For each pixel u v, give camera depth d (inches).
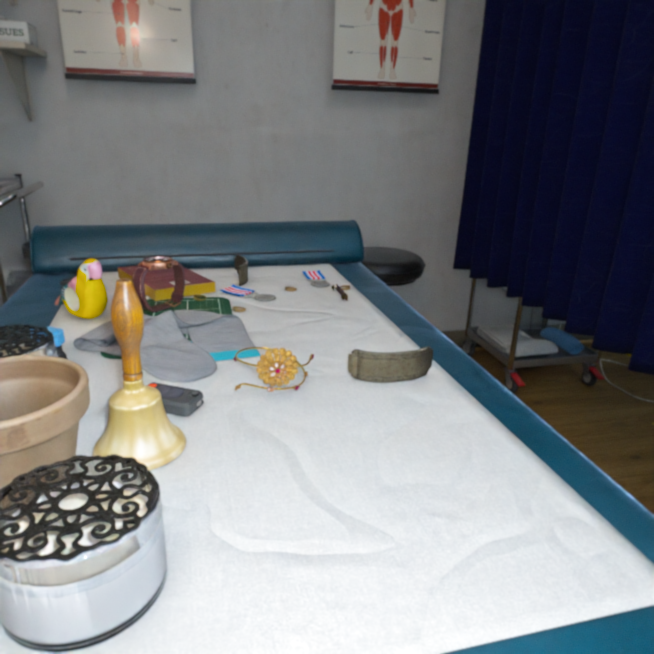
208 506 17.13
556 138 65.80
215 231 44.55
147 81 75.11
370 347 29.59
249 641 12.81
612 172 57.69
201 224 45.28
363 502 17.52
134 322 18.02
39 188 75.40
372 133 86.03
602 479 19.33
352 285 40.88
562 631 13.41
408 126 86.87
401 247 93.85
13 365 17.66
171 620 13.28
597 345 59.71
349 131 85.15
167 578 14.46
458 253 90.63
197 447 20.15
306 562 15.12
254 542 15.76
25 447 14.57
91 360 27.01
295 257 45.55
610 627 13.55
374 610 13.72
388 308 36.33
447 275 97.66
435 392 24.88
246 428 21.48
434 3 79.73
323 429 21.56
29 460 15.15
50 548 13.15
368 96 83.94
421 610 13.76
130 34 72.86
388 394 24.49
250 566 14.93
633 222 54.63
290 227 46.30
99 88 75.76
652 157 52.28
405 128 86.88
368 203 89.86
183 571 14.70
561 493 18.31
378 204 90.29
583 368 91.09
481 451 20.48
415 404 23.71
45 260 40.83
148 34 73.30
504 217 78.06
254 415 22.44
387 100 84.76
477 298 100.66
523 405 24.44
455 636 13.10
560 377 93.76
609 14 56.77
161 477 18.41
